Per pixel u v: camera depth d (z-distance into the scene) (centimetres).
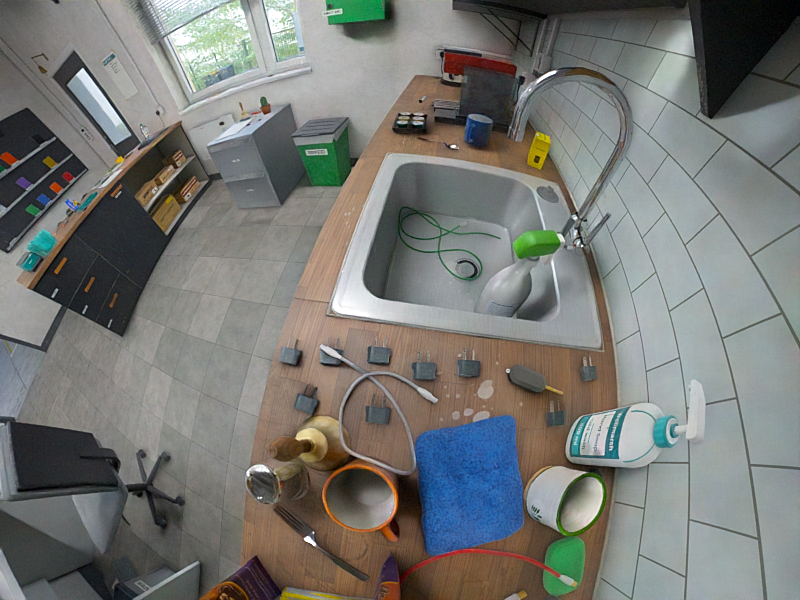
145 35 58.5
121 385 110.1
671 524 12.5
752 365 9.5
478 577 21.3
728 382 12.0
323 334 38.7
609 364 35.6
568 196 56.2
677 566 9.0
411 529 25.8
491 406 33.7
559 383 34.8
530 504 24.4
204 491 88.7
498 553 22.7
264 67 117.0
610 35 22.1
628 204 33.1
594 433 24.5
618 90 16.5
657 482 17.6
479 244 68.5
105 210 92.7
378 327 39.2
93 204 80.5
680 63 12.0
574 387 34.3
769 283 8.3
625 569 14.7
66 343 120.2
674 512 12.9
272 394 34.2
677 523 11.8
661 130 19.9
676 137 17.5
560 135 57.9
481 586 20.4
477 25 80.0
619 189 35.2
